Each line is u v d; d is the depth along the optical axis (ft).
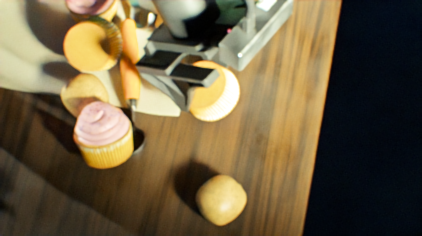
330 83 6.502
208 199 3.478
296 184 3.626
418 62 6.542
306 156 3.668
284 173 3.644
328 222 6.127
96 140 3.521
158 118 3.748
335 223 6.123
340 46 6.607
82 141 3.548
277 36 3.870
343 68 6.542
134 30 3.809
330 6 3.916
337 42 6.619
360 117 6.399
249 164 3.663
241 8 3.251
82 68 3.703
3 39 3.901
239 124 3.727
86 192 3.639
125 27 3.796
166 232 3.569
